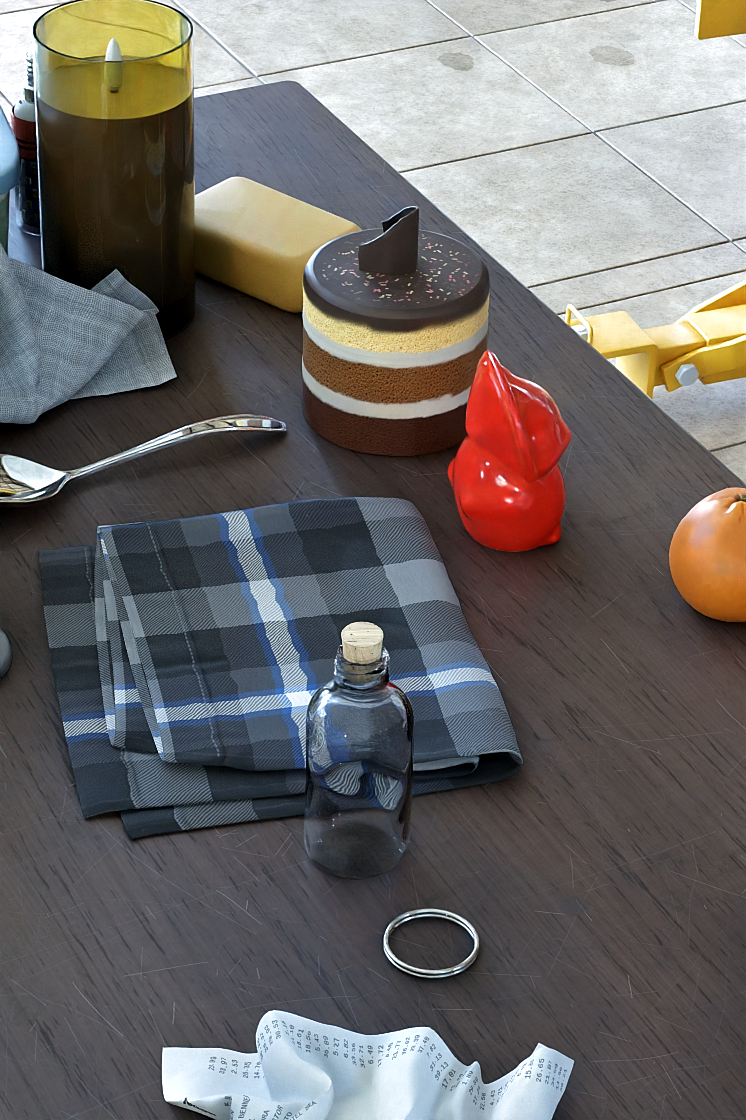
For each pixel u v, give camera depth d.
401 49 3.580
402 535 1.250
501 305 1.444
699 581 1.201
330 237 1.432
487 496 1.237
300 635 1.191
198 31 3.606
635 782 1.130
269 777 1.120
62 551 1.249
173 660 1.174
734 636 1.213
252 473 1.309
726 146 3.374
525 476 1.227
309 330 1.316
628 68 3.548
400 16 3.659
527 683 1.182
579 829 1.105
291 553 1.240
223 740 1.131
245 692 1.157
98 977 1.029
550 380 1.384
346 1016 1.016
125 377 1.370
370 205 1.530
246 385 1.373
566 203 3.243
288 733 1.136
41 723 1.151
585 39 3.616
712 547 1.197
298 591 1.217
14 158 1.334
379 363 1.296
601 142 3.374
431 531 1.273
